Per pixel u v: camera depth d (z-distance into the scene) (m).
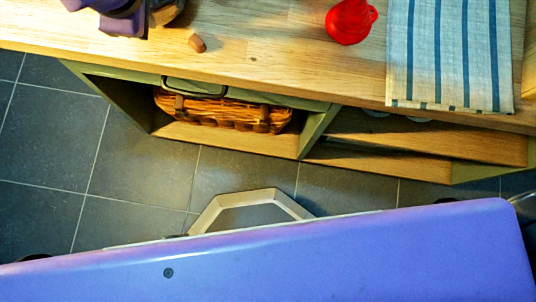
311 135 0.988
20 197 1.393
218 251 0.209
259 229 0.228
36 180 1.407
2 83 1.484
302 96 0.607
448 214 0.216
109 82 0.942
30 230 1.369
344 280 0.207
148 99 1.258
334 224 0.216
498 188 1.439
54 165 1.421
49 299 0.201
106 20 0.418
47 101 1.473
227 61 0.579
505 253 0.212
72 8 0.324
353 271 0.208
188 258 0.207
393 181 1.436
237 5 0.600
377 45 0.590
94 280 0.204
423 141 0.964
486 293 0.207
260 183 1.423
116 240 1.368
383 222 0.215
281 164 1.441
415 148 0.959
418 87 0.569
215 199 1.208
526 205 0.279
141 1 0.410
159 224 1.384
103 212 1.388
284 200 1.191
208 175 1.426
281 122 1.125
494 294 0.207
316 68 0.580
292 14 0.598
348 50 0.587
